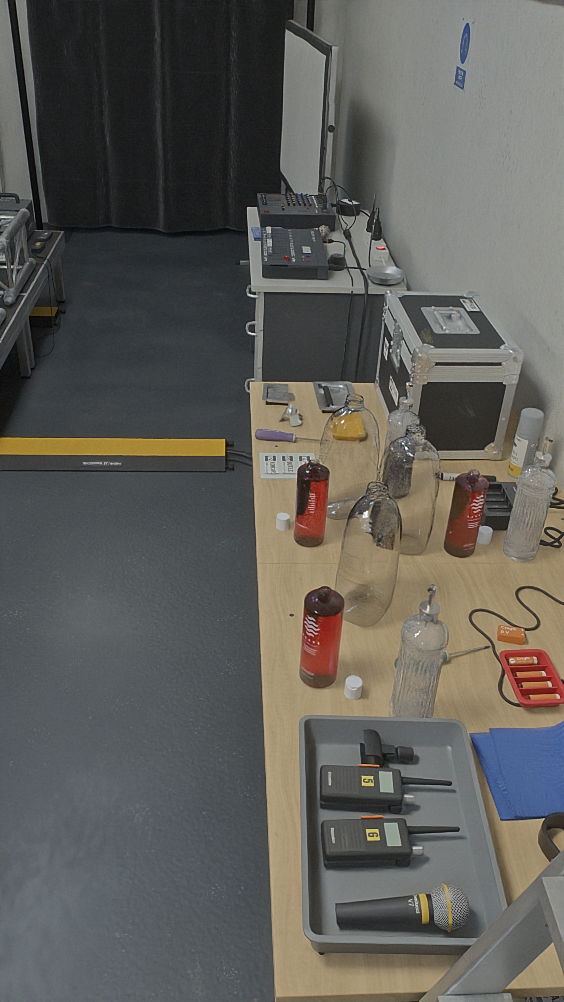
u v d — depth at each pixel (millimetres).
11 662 2455
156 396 3901
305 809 1103
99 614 2643
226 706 2348
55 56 5294
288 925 1023
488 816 1163
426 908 1005
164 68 5337
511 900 1061
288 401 2183
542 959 1001
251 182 5780
